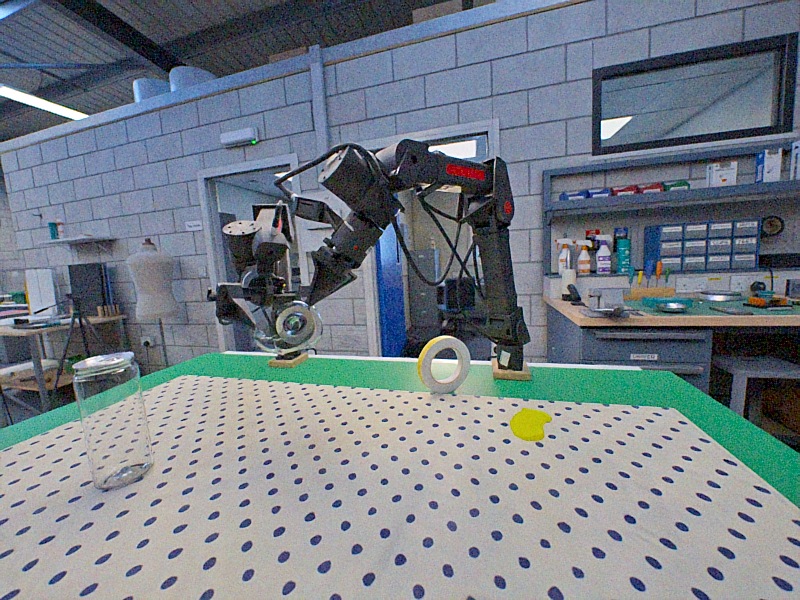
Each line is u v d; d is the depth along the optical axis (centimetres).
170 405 63.1
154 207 279.8
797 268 147.0
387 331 250.1
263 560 28.6
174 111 260.3
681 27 163.5
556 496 34.1
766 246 162.3
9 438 53.1
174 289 286.2
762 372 118.9
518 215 198.1
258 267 49.1
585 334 131.7
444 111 202.1
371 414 55.0
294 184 237.0
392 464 41.2
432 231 540.4
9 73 533.8
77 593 26.2
